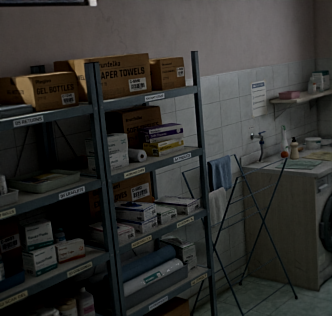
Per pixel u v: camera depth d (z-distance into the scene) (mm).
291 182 4189
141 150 3080
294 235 4267
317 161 4373
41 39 2995
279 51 4784
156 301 3132
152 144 3202
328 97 5260
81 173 2942
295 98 4662
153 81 3161
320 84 5046
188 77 3917
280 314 3946
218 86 4178
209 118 4123
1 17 2811
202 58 4018
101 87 2726
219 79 4181
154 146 3195
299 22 5001
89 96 2694
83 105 2690
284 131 4655
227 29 4216
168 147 3247
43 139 2997
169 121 3798
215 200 3927
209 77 4090
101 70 2837
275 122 4811
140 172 2968
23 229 2596
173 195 3880
